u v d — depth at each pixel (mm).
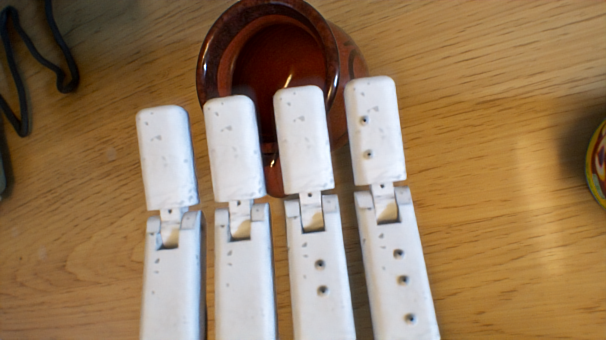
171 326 99
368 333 270
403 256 99
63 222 377
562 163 225
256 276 101
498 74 236
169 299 101
